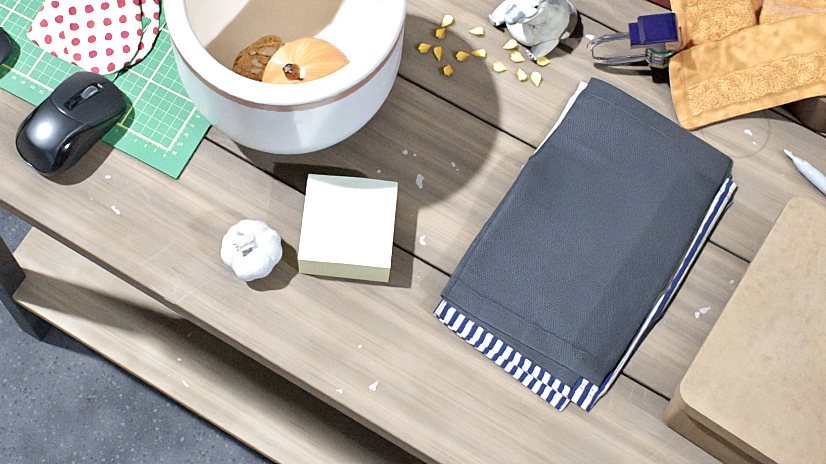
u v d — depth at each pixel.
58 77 1.206
